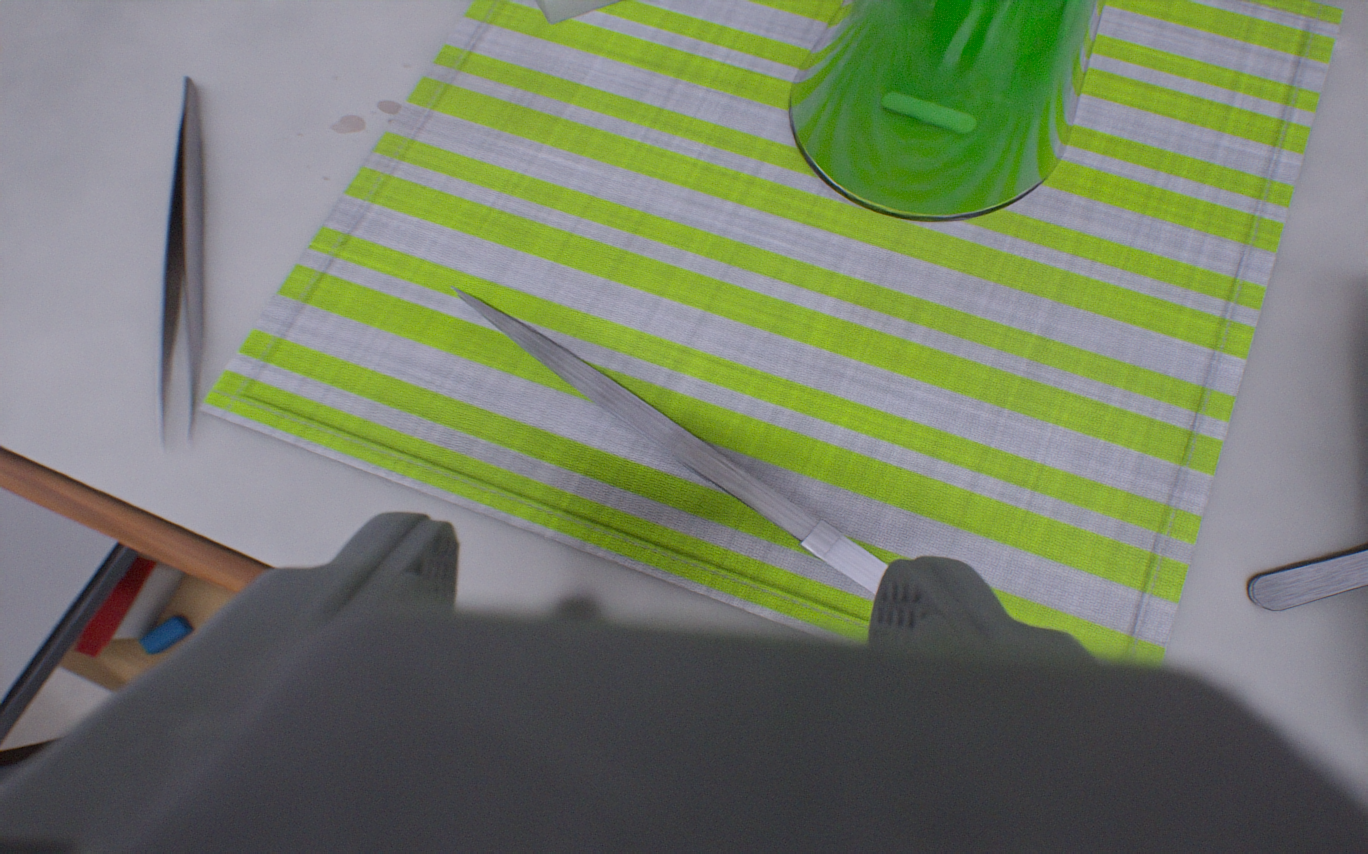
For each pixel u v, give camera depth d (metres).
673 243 0.250
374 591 0.090
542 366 0.238
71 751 0.059
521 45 0.273
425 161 0.260
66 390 0.241
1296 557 0.221
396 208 0.255
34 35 0.280
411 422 0.233
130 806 0.054
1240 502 0.226
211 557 0.226
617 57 0.271
